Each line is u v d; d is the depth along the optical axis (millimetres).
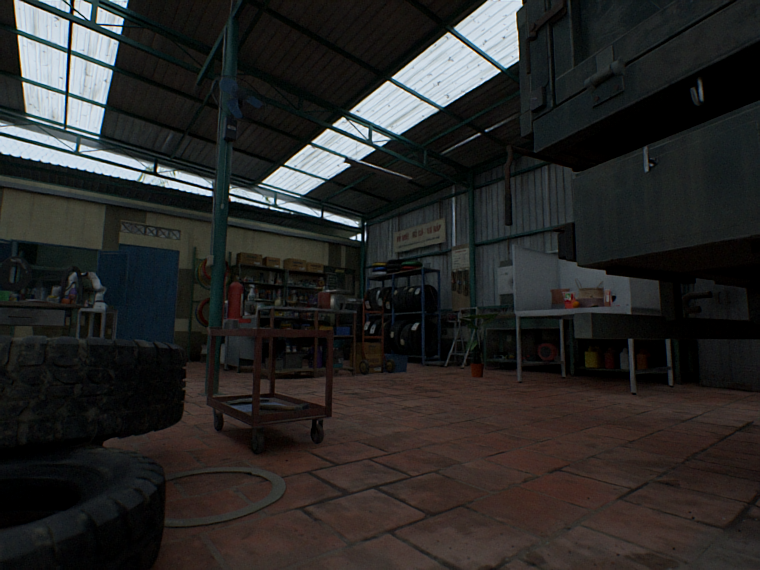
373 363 5748
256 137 7180
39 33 4881
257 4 4382
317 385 4234
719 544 991
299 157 7819
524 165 7073
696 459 1703
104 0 4235
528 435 2121
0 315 3046
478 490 1347
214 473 1487
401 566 893
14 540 603
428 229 8671
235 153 7721
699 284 4442
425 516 1153
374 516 1144
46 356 1092
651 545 985
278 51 5114
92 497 827
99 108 6420
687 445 1923
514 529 1071
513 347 6872
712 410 2894
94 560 689
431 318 8429
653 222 1260
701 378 4381
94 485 934
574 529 1072
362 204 10076
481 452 1801
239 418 1823
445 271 8331
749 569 876
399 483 1409
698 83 1153
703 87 1146
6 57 5293
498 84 5626
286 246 9212
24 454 1053
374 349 5783
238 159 7952
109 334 6998
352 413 2700
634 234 1312
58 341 1113
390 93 5885
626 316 1654
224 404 1989
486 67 5321
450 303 8158
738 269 2009
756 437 2078
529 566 894
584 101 1453
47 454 1063
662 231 1235
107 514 719
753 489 1353
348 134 6076
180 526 1059
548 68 1597
